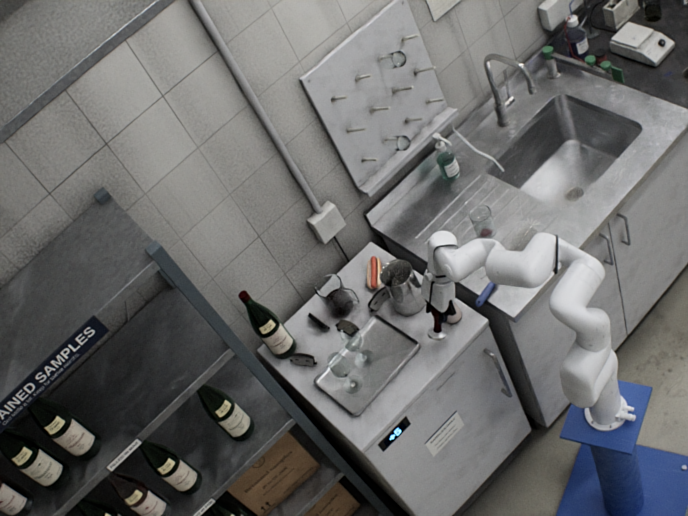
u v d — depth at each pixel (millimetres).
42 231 1983
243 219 2392
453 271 1988
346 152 2510
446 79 2685
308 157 2450
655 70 2700
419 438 2383
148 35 1942
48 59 1802
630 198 2507
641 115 2586
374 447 2250
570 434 2142
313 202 2502
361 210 2696
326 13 2257
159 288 2301
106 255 1853
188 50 2033
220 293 2458
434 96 2652
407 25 2441
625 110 2630
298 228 2549
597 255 2520
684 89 2586
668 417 2786
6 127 1801
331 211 2540
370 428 2243
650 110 2585
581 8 2990
